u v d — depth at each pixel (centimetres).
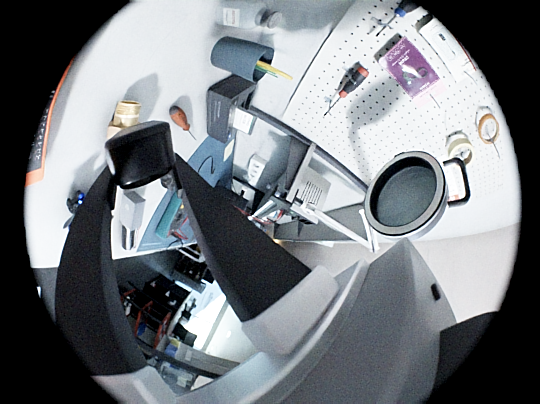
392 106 23.3
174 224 37.9
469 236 29.5
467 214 26.2
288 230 151.4
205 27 9.4
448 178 25.1
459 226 33.8
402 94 18.9
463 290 21.2
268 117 46.9
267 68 19.0
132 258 135.9
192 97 21.2
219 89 23.7
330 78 26.0
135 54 5.0
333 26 13.6
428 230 12.1
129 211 17.4
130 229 18.2
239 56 15.7
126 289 127.9
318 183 56.2
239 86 25.8
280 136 56.5
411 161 17.7
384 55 12.5
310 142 50.1
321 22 13.7
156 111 15.4
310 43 20.1
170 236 38.3
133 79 7.7
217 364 133.0
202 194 5.1
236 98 25.4
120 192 16.0
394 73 14.6
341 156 48.5
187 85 17.6
